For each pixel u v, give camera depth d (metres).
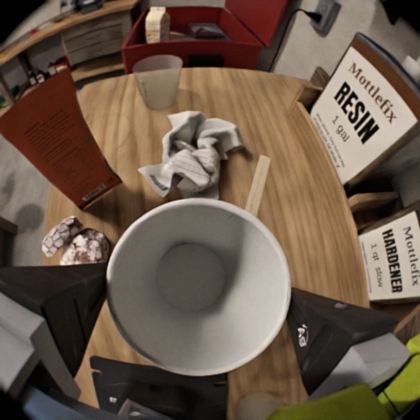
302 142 0.329
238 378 0.206
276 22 0.416
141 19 0.614
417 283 0.134
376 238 0.209
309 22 0.325
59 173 0.157
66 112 0.115
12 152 1.195
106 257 0.232
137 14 1.133
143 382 0.180
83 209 0.254
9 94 0.957
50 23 0.719
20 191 1.099
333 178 0.266
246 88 0.379
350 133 0.229
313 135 0.293
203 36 0.795
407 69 0.107
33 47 0.918
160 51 0.505
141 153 0.294
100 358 0.185
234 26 0.689
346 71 0.191
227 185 0.292
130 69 0.545
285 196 0.299
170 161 0.248
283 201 0.296
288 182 0.308
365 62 0.150
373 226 0.215
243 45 0.524
